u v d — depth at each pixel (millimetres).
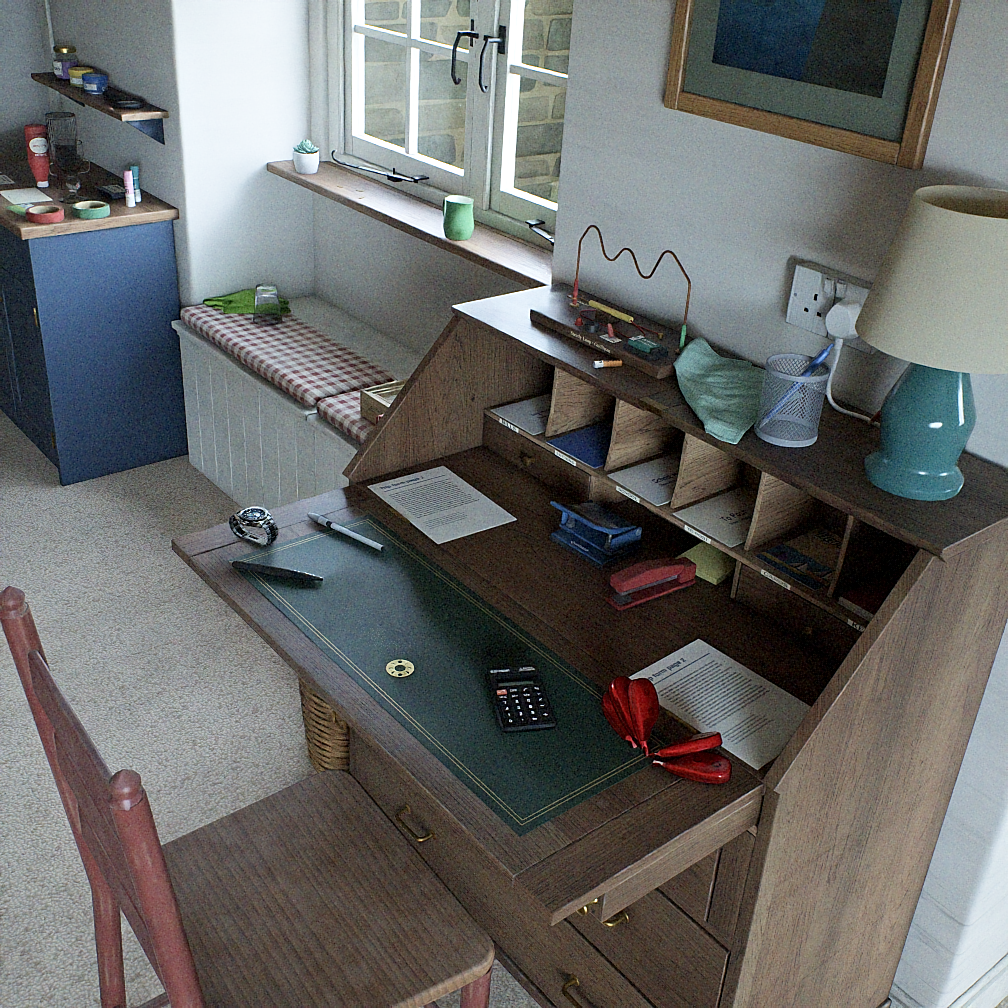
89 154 3677
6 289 3335
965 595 1416
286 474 3059
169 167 3243
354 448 2695
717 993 1499
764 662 1534
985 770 1655
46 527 3194
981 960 1882
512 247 2730
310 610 1580
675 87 1741
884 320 1317
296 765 2425
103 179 3490
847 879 1557
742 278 1764
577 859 1214
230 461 3324
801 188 1640
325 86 3280
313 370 2965
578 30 1896
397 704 1416
